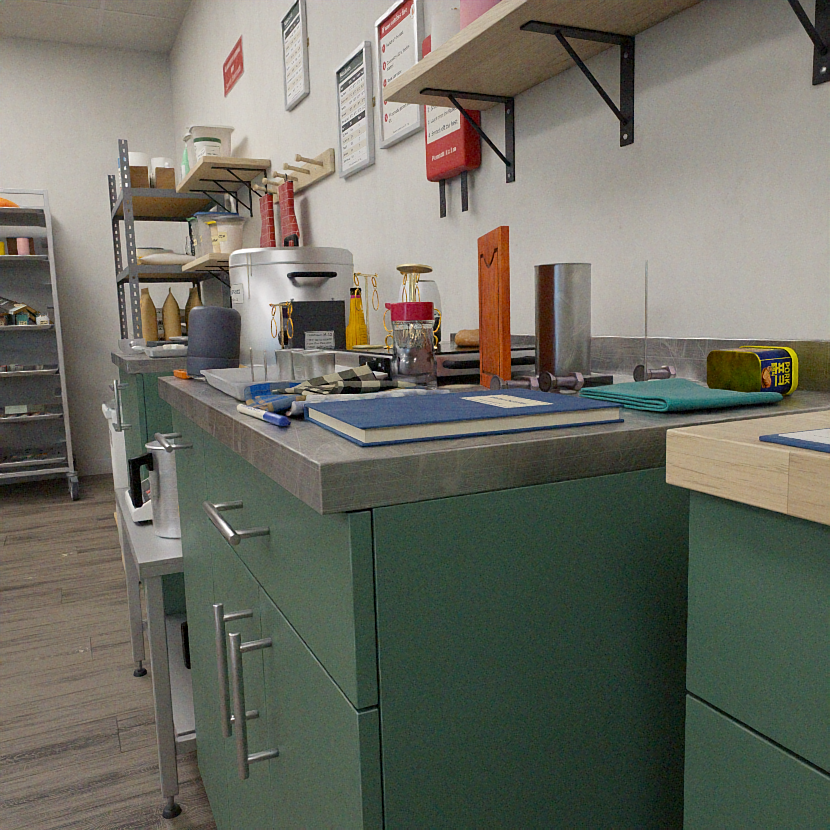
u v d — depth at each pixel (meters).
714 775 0.531
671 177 1.071
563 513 0.631
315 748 0.691
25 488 4.741
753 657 0.491
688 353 1.046
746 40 0.939
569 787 0.667
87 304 4.986
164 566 1.483
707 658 0.528
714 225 1.009
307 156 2.551
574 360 1.018
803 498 0.423
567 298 1.006
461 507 0.589
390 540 0.566
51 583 2.981
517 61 1.208
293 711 0.756
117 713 1.972
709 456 0.483
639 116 1.118
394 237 1.958
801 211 0.890
